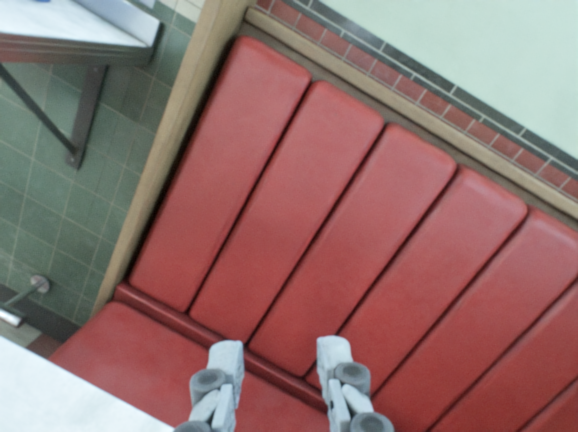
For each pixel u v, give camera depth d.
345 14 0.659
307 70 0.638
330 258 0.703
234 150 0.661
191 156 0.675
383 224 0.669
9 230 0.988
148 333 0.741
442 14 0.634
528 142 0.686
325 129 0.630
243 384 0.754
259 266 0.728
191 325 0.799
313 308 0.742
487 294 0.686
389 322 0.730
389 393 0.784
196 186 0.692
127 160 0.845
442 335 0.724
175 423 0.623
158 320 0.802
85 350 0.649
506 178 0.666
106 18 0.714
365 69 0.686
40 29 0.485
